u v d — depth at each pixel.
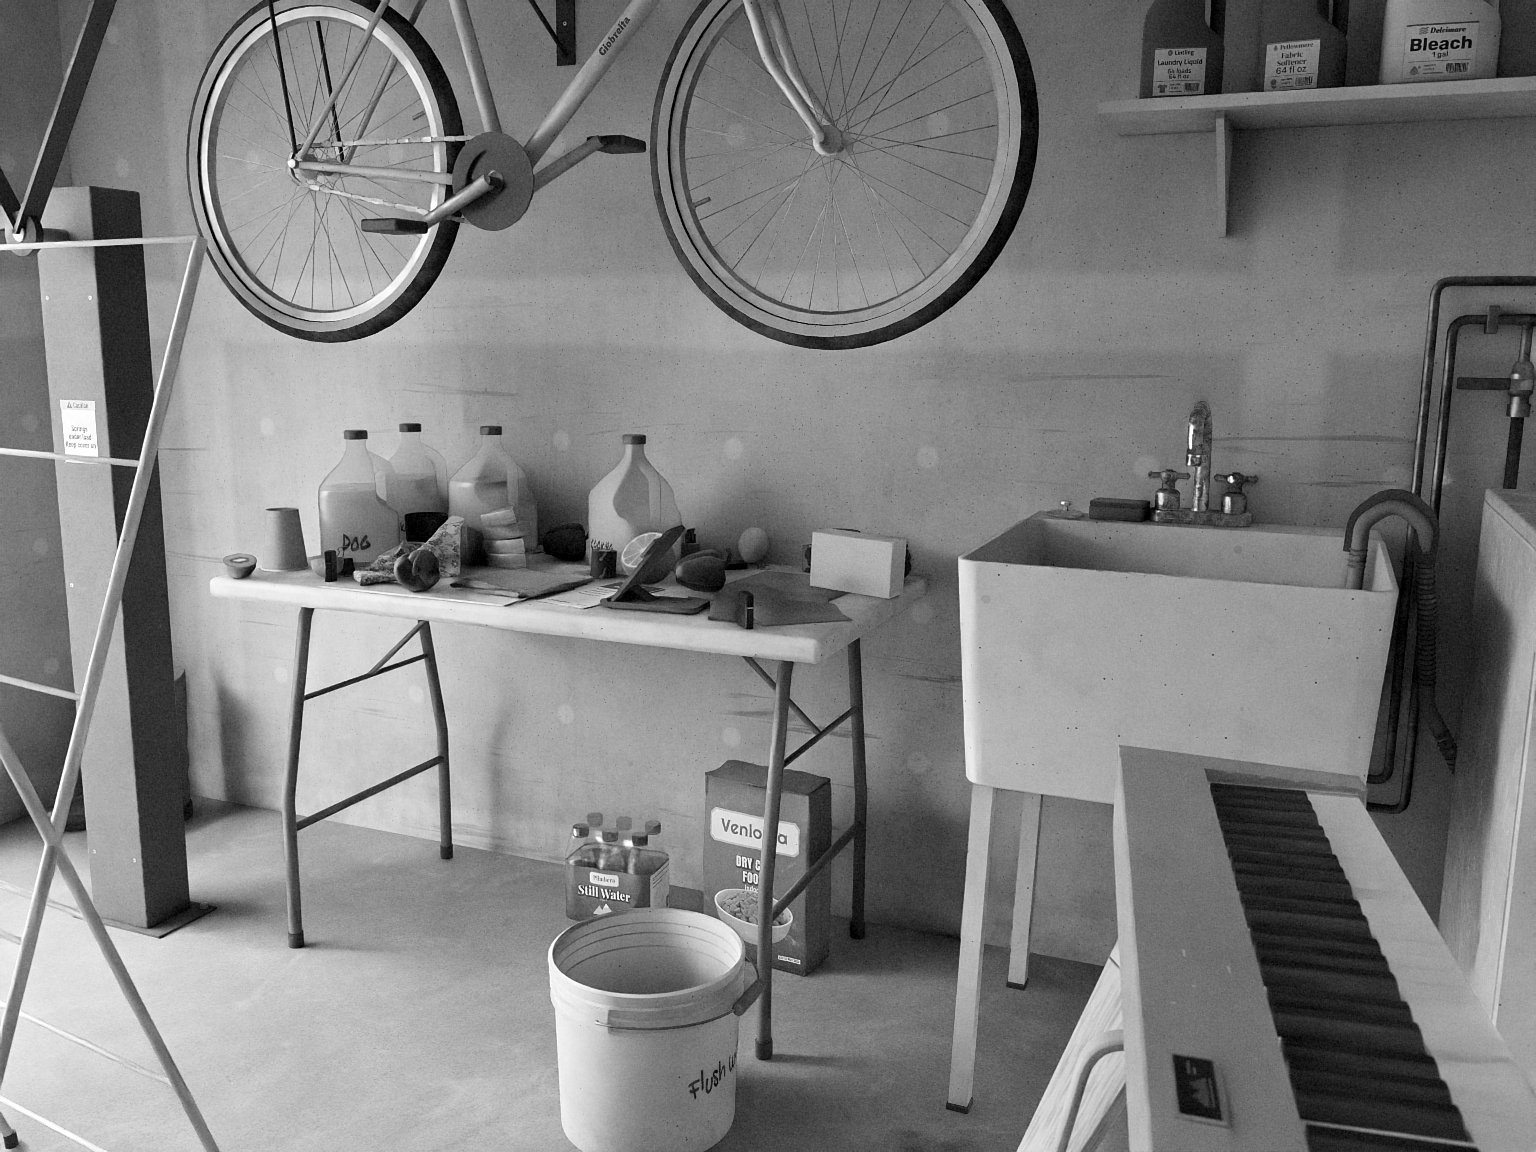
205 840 3.123
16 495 3.180
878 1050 2.233
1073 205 2.339
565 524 2.671
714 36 2.193
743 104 2.547
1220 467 2.313
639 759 2.877
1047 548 2.329
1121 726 1.840
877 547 2.312
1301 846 1.161
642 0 2.226
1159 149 2.269
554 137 2.349
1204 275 2.273
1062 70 2.310
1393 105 1.963
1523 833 1.532
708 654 2.769
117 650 2.549
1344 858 1.156
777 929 2.493
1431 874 2.285
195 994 2.398
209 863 2.988
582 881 2.641
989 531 2.493
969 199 2.408
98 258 2.417
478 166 2.369
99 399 2.462
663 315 2.685
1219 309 2.273
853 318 2.176
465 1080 2.131
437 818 3.123
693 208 2.265
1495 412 2.135
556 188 2.734
